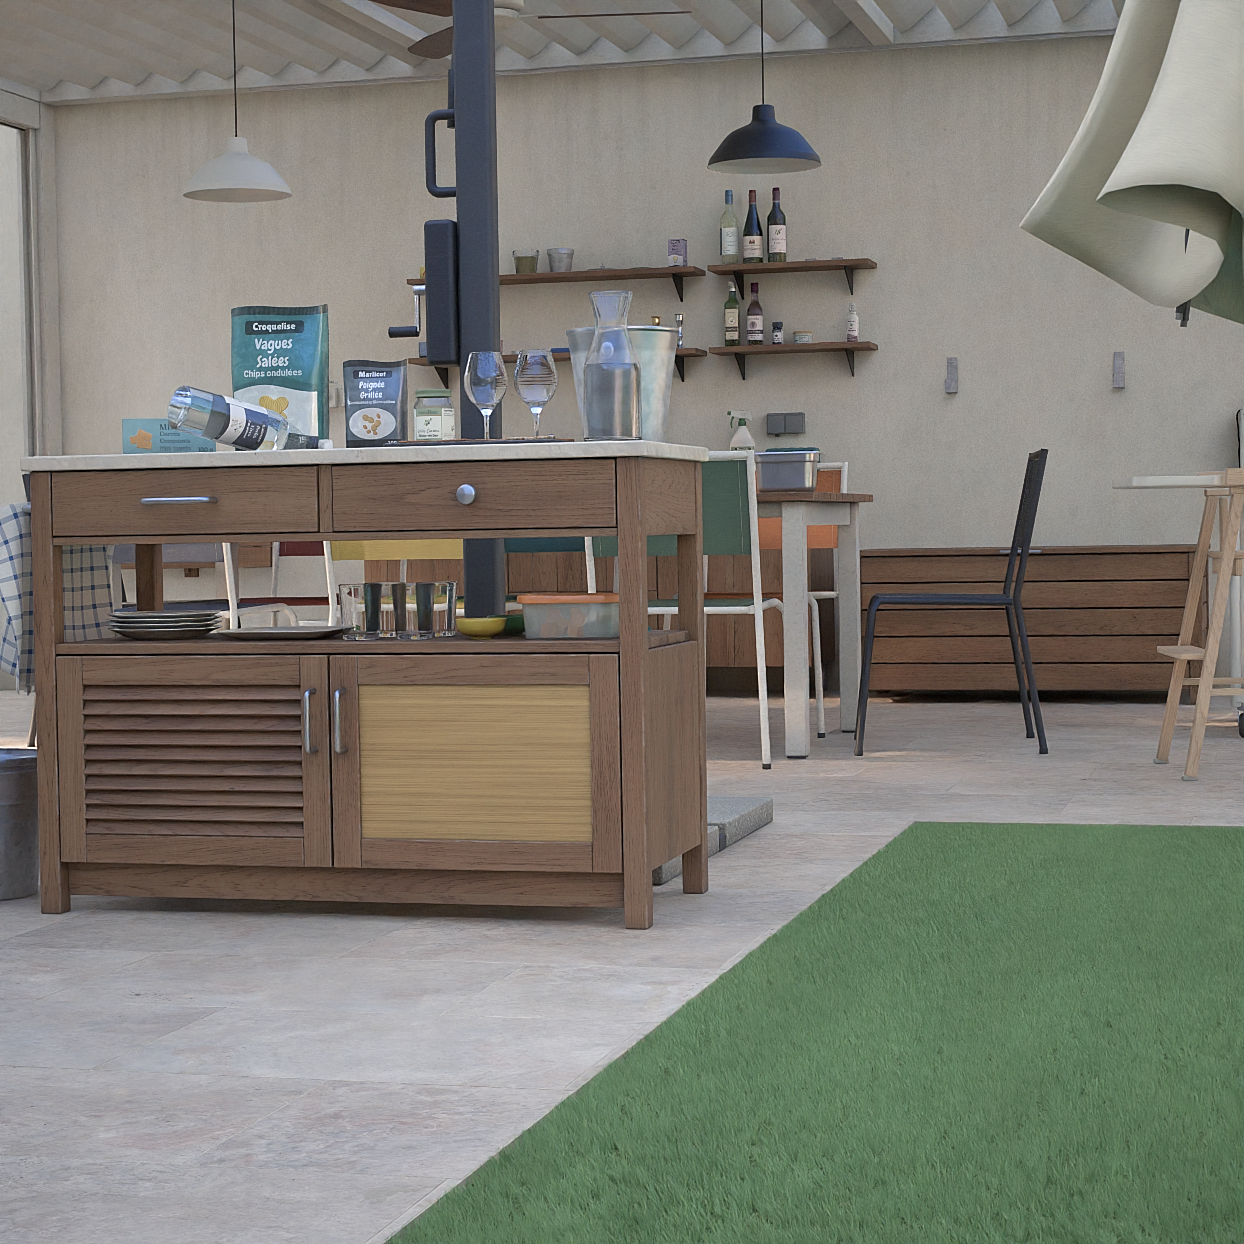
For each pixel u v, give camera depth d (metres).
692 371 10.022
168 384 10.620
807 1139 2.679
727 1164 2.608
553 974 3.699
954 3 9.189
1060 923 4.091
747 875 4.710
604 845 4.105
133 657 4.315
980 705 8.957
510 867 4.149
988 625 8.999
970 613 9.015
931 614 9.052
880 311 9.816
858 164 9.818
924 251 9.763
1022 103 9.644
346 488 4.201
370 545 7.064
